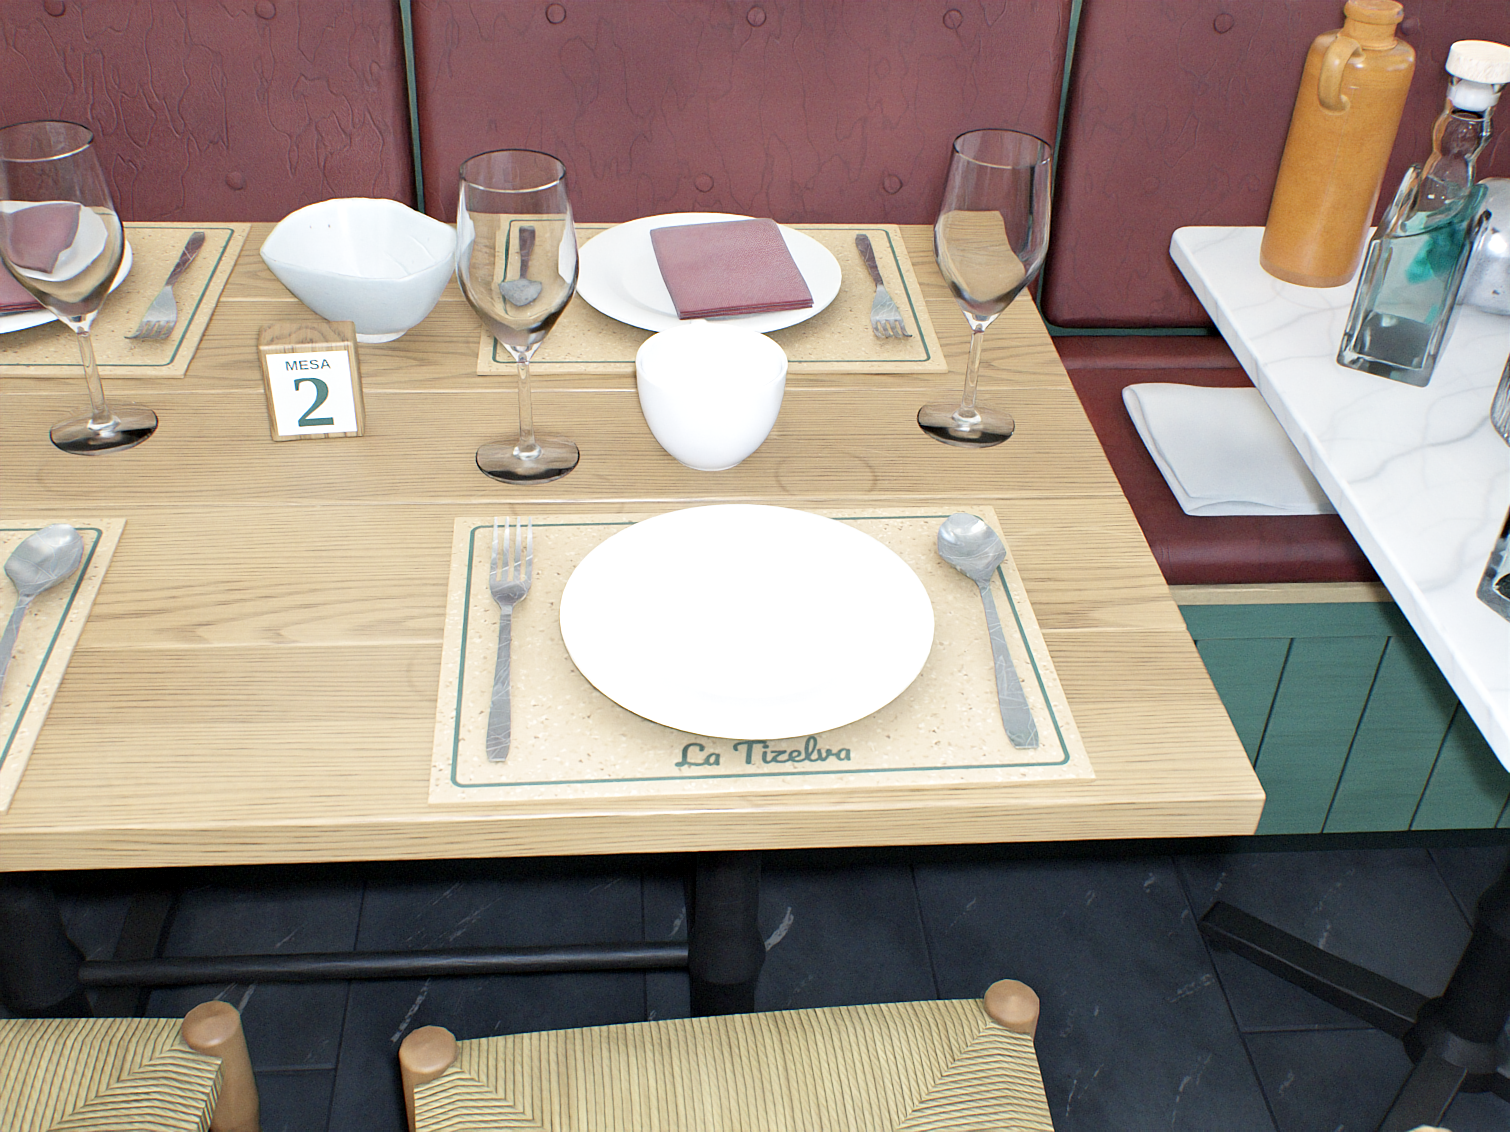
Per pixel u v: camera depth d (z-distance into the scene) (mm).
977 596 952
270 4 1575
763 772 824
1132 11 1647
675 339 1071
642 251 1287
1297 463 1617
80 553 933
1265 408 1687
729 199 1709
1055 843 1800
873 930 1722
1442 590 982
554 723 848
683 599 922
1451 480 1084
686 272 1230
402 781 815
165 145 1634
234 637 901
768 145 1684
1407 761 1709
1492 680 914
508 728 840
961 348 1209
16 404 1092
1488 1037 1524
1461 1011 1521
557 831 806
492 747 828
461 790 805
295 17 1585
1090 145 1712
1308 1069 1599
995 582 964
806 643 894
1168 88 1689
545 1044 1055
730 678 867
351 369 1044
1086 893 1777
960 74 1664
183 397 1108
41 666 869
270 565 956
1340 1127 1546
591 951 1378
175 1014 1600
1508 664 926
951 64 1659
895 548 988
